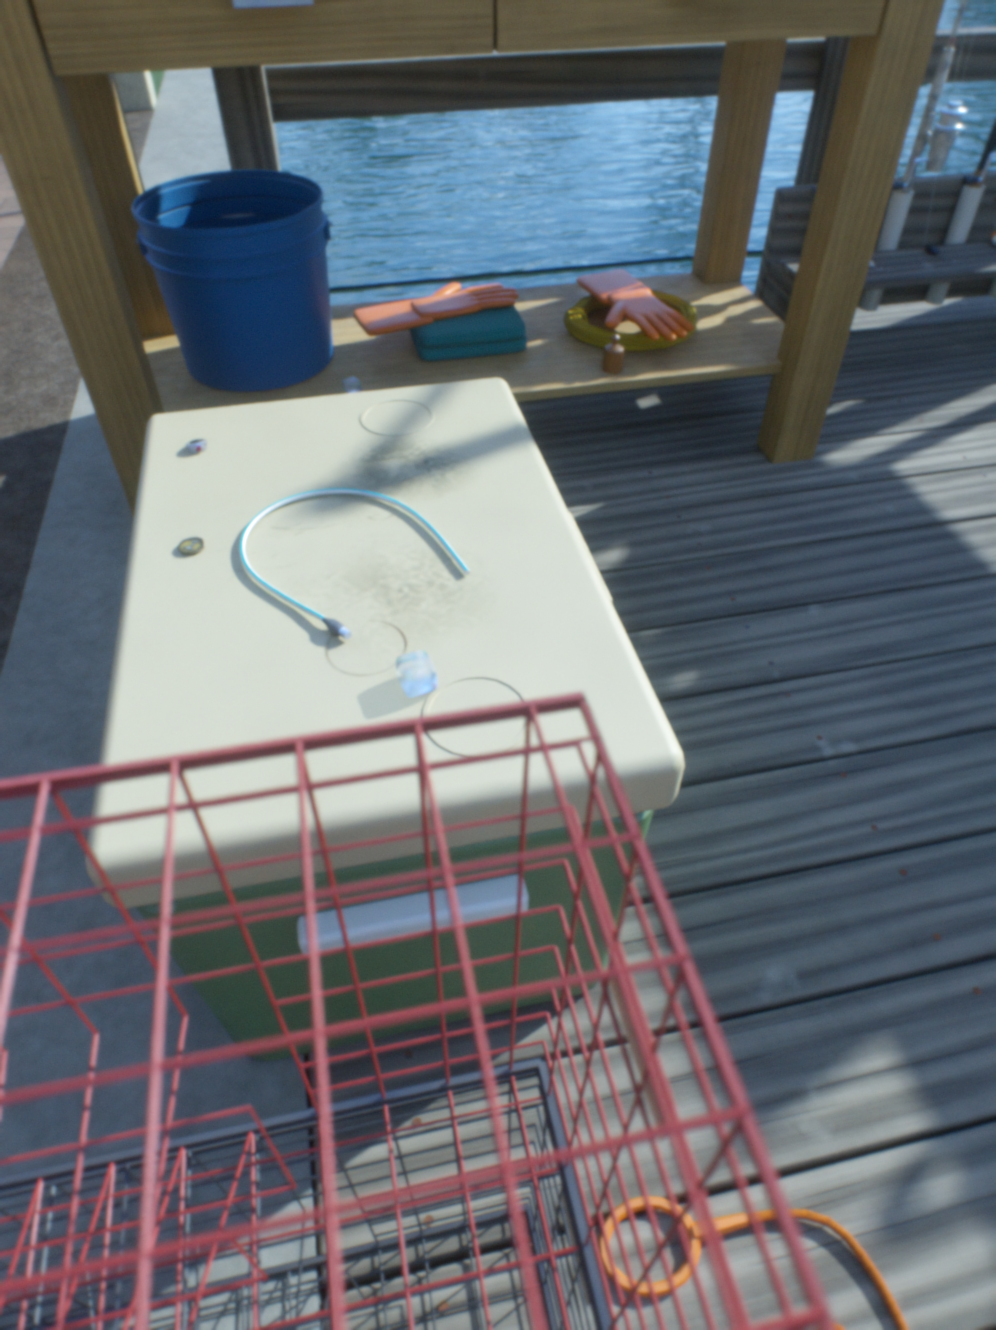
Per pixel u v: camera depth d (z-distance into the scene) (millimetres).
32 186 1073
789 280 1821
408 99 1639
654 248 3940
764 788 1094
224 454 917
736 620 1321
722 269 1782
